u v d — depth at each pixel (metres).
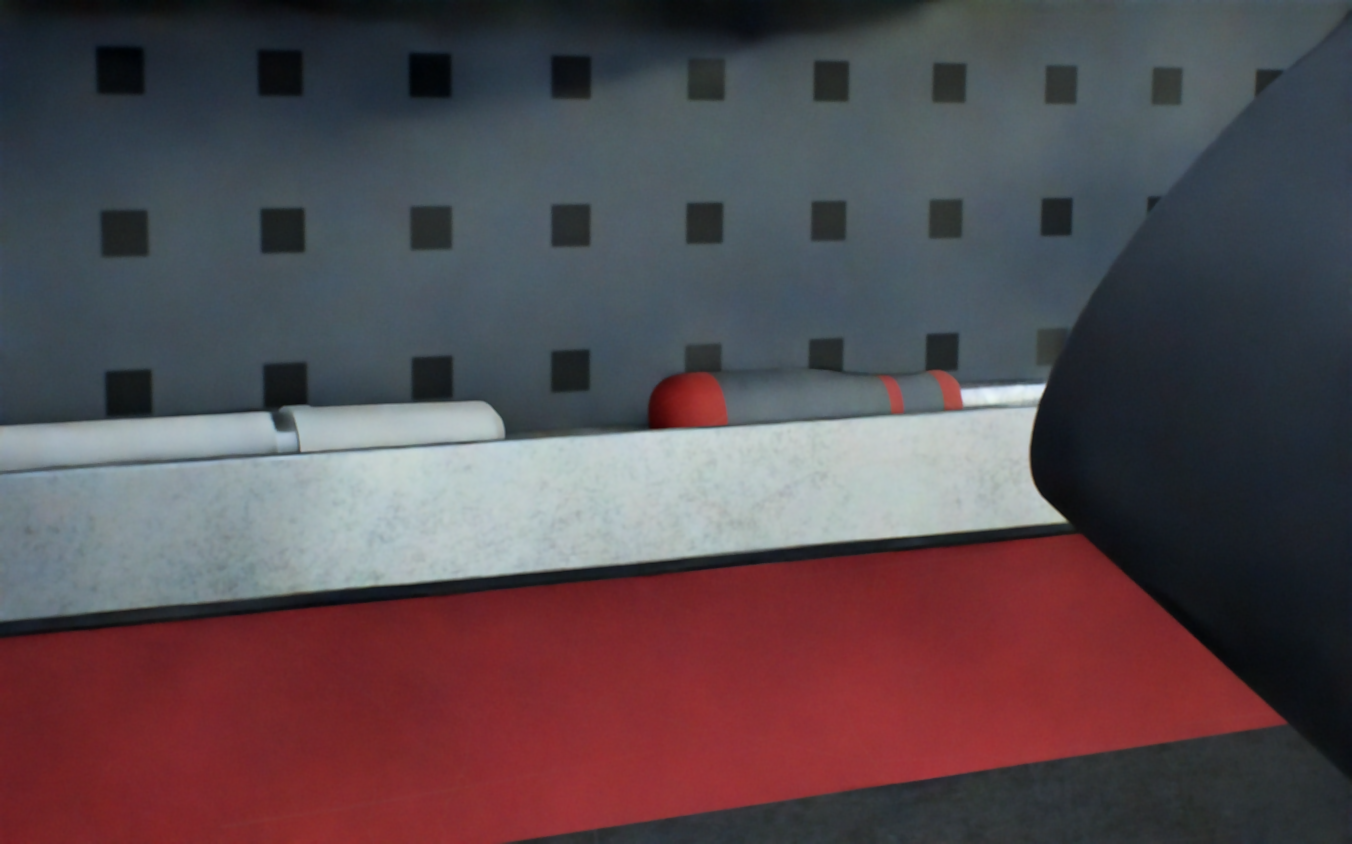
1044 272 0.644
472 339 0.567
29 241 0.514
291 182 0.540
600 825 0.642
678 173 0.587
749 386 0.527
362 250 0.550
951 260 0.629
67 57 0.512
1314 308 0.162
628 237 0.583
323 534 0.437
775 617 0.659
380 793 0.609
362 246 0.550
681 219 0.589
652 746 0.646
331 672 0.598
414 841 0.616
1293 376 0.163
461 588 0.574
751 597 0.655
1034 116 0.636
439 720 0.614
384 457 0.441
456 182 0.559
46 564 0.413
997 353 0.641
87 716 0.570
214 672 0.583
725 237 0.596
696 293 0.594
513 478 0.454
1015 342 0.643
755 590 0.655
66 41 0.511
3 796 0.563
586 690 0.634
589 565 0.465
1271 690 0.177
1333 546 0.163
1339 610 0.164
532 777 0.630
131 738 0.576
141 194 0.524
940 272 0.628
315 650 0.595
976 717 0.698
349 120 0.544
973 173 0.629
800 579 0.661
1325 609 0.165
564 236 0.574
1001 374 0.642
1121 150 0.651
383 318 0.555
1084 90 0.642
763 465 0.481
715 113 0.589
